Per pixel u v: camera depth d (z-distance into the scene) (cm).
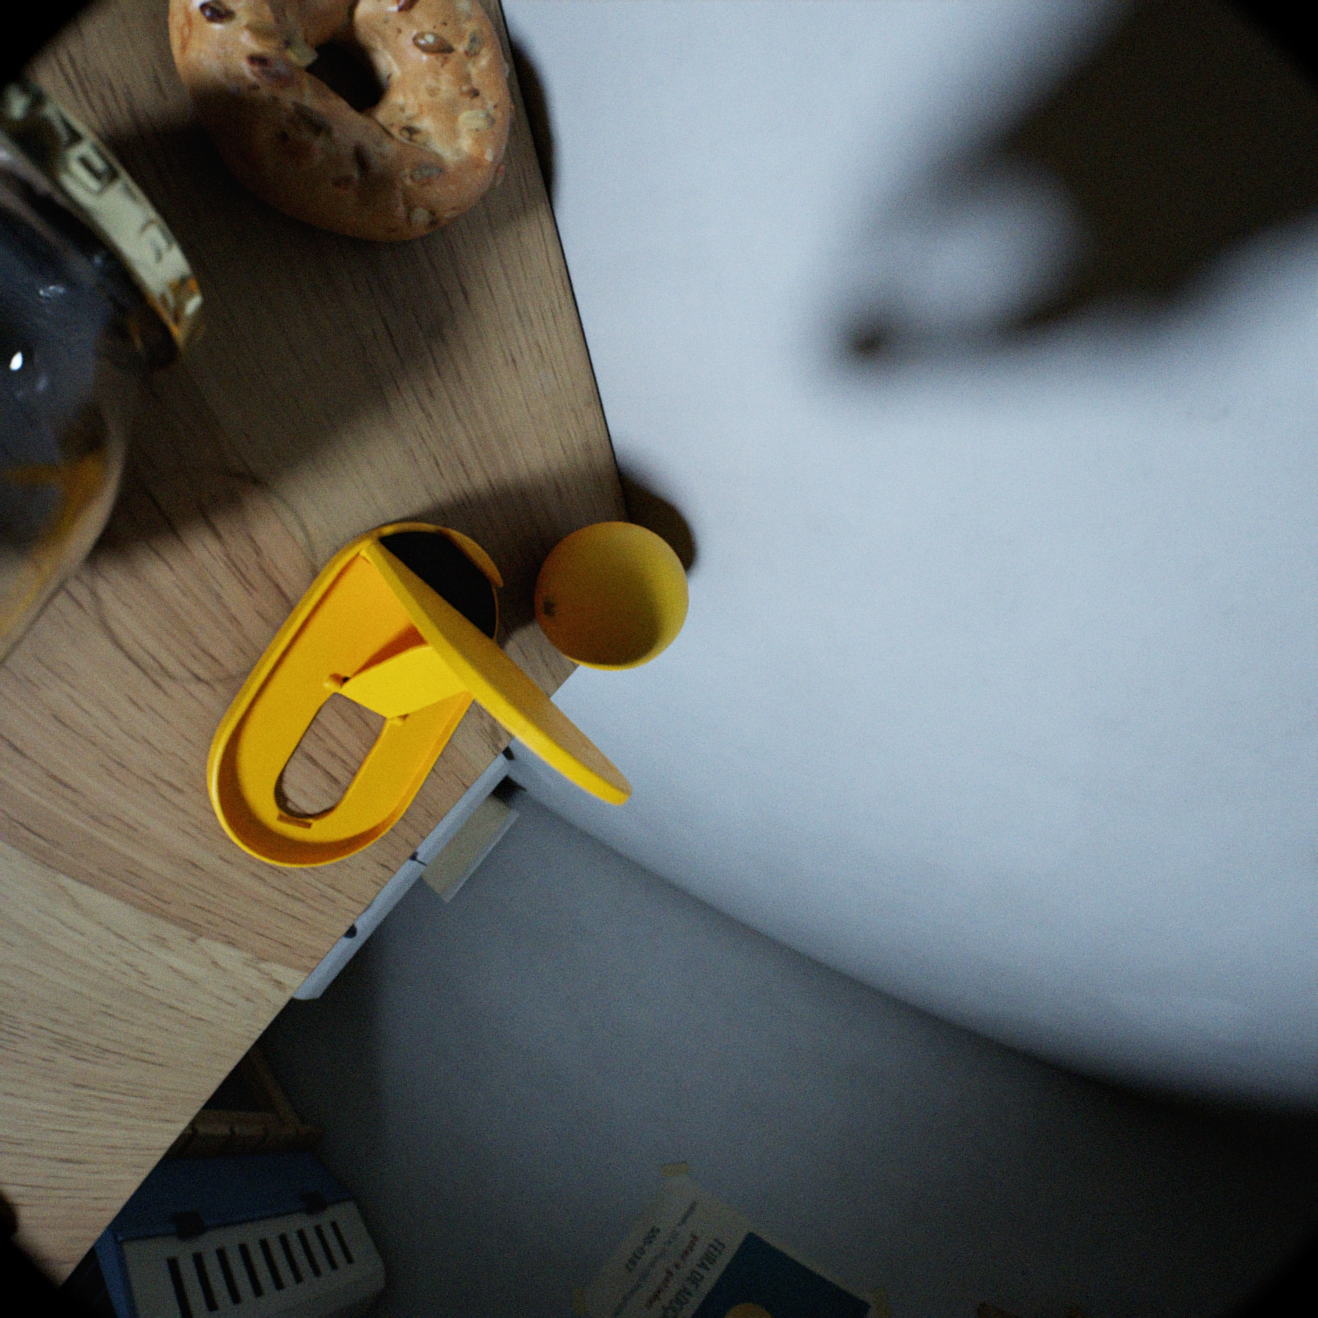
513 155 11.9
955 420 12.9
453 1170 55.6
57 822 7.4
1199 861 16.9
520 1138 59.1
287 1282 30.8
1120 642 13.9
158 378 7.3
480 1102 63.5
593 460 20.4
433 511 14.9
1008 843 25.0
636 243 14.0
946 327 11.2
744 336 14.7
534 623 20.5
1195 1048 27.8
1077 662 15.5
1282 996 17.8
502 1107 62.8
